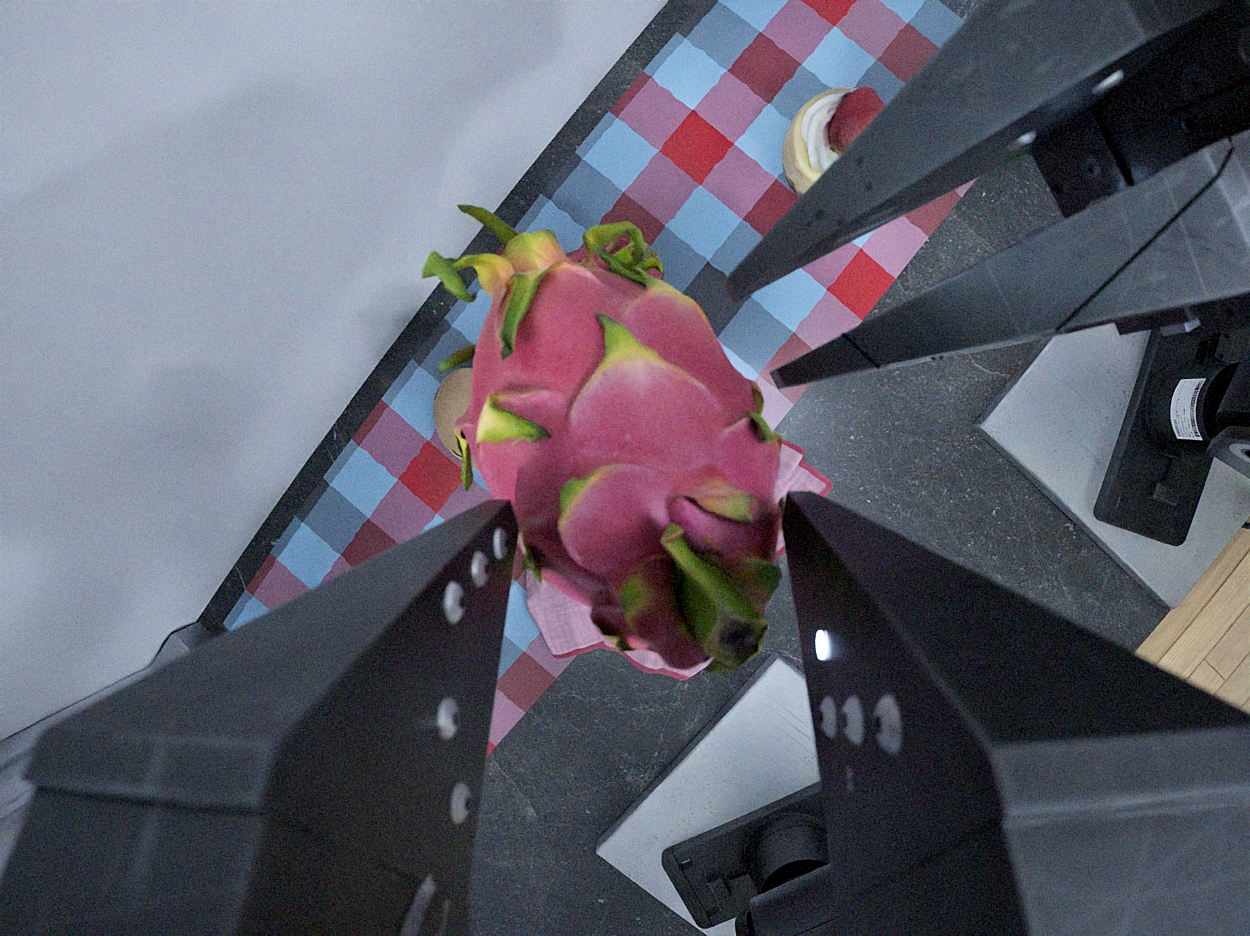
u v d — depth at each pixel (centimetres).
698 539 13.0
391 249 39.3
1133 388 44.2
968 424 47.1
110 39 16.4
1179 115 11.1
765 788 48.9
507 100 38.0
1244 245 9.2
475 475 49.9
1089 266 10.8
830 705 9.8
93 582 35.1
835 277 46.7
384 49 26.4
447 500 50.3
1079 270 10.9
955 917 5.4
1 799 33.4
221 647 7.1
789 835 45.3
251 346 33.8
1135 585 47.3
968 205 45.6
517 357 15.0
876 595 7.8
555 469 13.9
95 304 22.8
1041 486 46.1
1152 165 12.5
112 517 32.8
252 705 5.9
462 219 44.5
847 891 8.9
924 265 46.3
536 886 53.0
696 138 46.4
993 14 10.2
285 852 5.3
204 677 6.4
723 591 11.9
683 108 46.3
